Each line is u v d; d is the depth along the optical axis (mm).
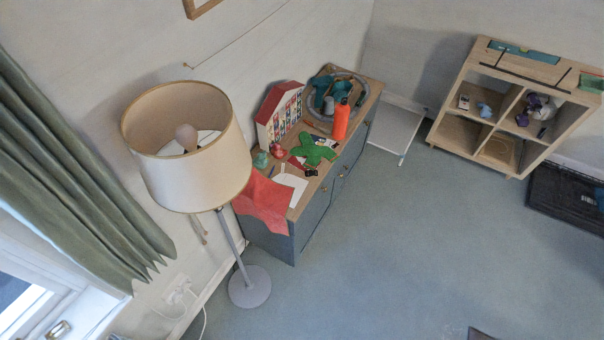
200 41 1003
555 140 2036
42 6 606
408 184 2448
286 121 1619
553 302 1960
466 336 1839
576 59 2020
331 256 2100
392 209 2316
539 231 2239
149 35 834
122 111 860
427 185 2446
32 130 608
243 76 1296
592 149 2367
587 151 2396
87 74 735
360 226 2231
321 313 1893
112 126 853
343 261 2082
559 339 1841
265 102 1450
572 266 2096
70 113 739
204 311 1841
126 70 819
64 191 720
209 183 782
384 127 2796
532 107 2034
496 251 2145
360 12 2235
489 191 2426
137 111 813
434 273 2048
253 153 1601
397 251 2130
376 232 2207
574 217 2194
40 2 601
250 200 1469
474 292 1984
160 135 943
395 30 2480
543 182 2416
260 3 1190
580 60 2014
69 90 715
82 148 654
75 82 719
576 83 1810
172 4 856
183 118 955
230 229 1844
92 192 786
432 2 2205
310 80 1953
